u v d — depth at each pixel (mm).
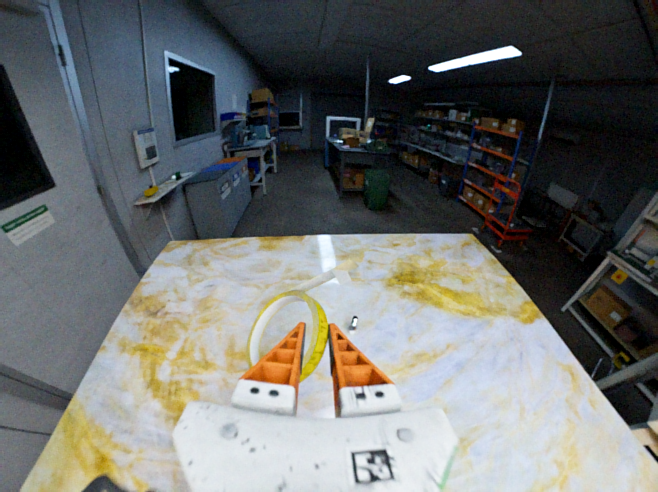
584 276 1525
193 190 1719
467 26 1152
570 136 2390
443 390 269
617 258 585
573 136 2305
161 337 333
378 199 2752
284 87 5901
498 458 136
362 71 4495
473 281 508
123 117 725
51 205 377
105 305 700
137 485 94
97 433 124
